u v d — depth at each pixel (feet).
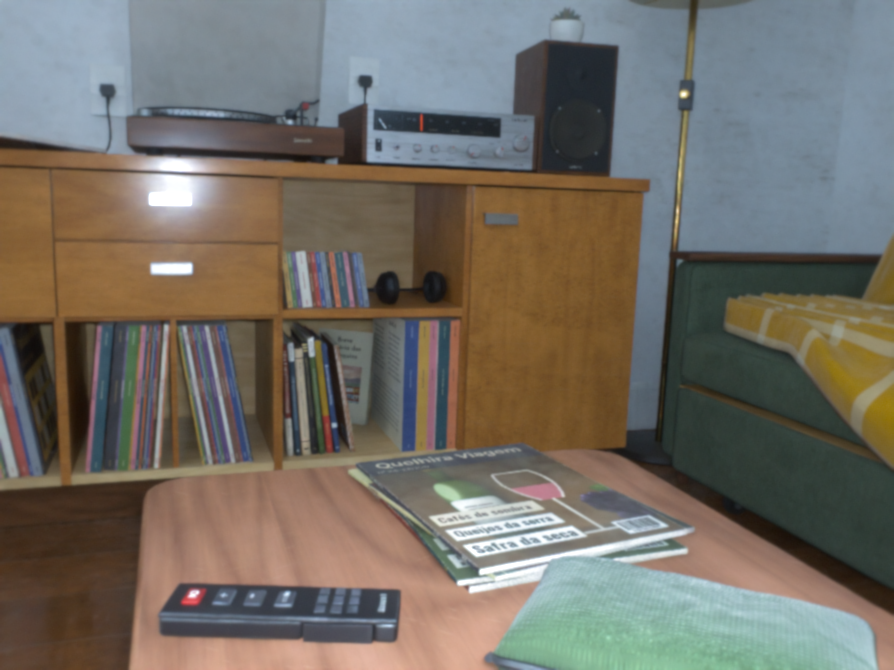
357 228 7.325
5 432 5.447
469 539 2.209
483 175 6.035
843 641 1.530
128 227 5.373
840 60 8.755
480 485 2.630
